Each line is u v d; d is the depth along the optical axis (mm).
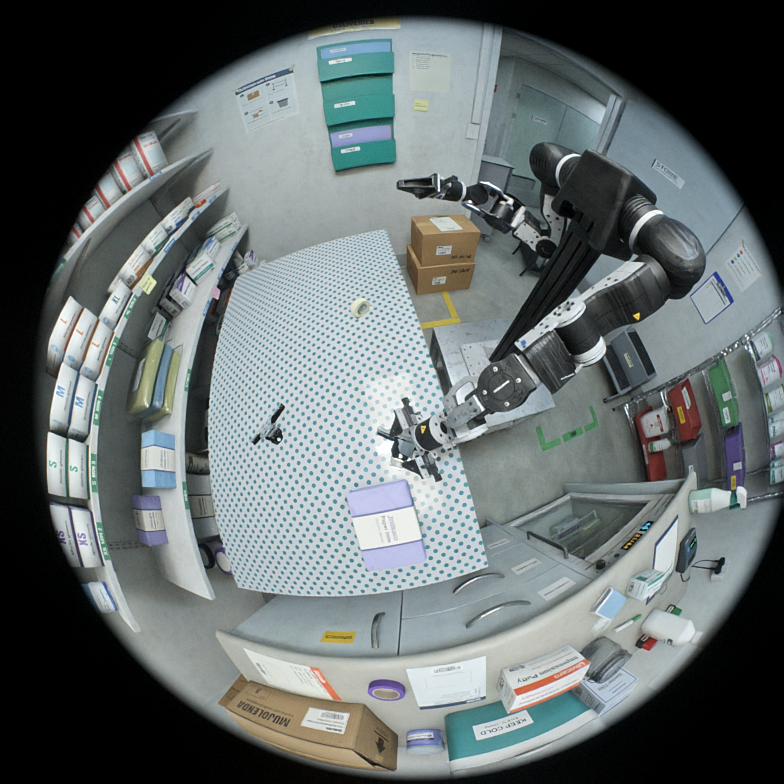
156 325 439
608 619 169
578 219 235
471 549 421
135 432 362
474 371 800
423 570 404
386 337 585
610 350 1211
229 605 466
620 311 189
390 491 381
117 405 277
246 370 552
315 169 674
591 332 213
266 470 465
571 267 306
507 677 141
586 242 242
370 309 614
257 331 596
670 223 74
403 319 604
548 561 435
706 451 525
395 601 450
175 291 461
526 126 950
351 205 990
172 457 368
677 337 735
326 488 461
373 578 394
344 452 489
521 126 969
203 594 249
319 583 380
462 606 374
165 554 262
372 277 661
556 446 1187
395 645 257
